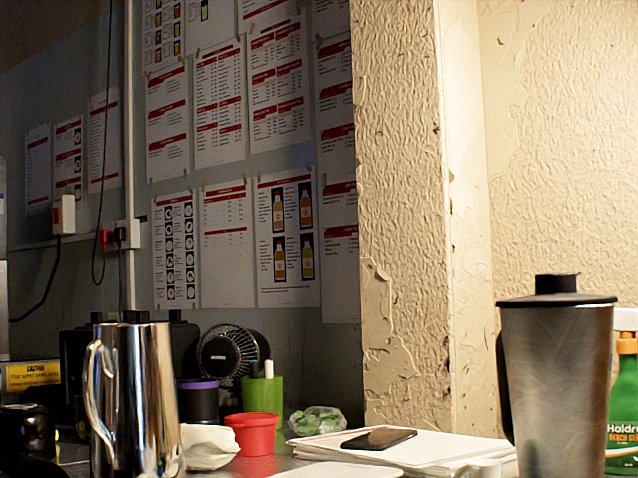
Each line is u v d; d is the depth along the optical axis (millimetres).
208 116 2198
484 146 1558
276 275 1987
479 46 1570
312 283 1896
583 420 901
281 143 1980
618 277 1360
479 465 1088
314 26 1902
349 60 1819
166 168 2342
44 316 2917
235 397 1757
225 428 1279
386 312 1574
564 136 1438
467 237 1505
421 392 1511
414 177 1531
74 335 1741
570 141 1429
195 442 1241
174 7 2330
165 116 2351
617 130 1363
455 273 1475
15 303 3108
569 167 1430
